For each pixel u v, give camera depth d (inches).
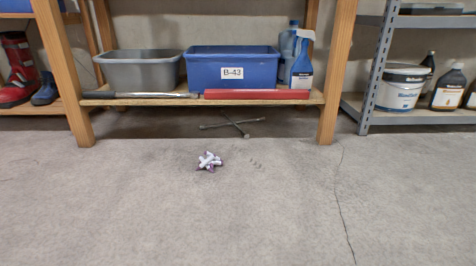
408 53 59.85
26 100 51.58
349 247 26.52
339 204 32.37
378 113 49.50
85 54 57.76
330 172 38.70
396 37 58.18
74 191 34.42
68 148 44.90
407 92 47.36
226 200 32.96
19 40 50.84
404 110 49.30
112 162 40.93
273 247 26.49
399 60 60.51
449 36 58.45
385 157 42.67
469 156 43.01
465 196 33.81
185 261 24.98
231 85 44.52
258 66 43.17
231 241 27.15
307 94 42.53
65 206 31.81
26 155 42.69
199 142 47.19
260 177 37.49
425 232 28.33
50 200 32.78
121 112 60.49
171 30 56.08
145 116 58.35
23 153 43.27
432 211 31.28
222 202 32.62
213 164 38.52
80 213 30.74
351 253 25.87
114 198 33.20
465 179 37.19
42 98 49.43
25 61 52.37
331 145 46.36
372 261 25.05
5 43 49.85
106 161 41.19
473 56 60.65
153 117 57.84
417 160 41.84
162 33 56.30
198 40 57.16
